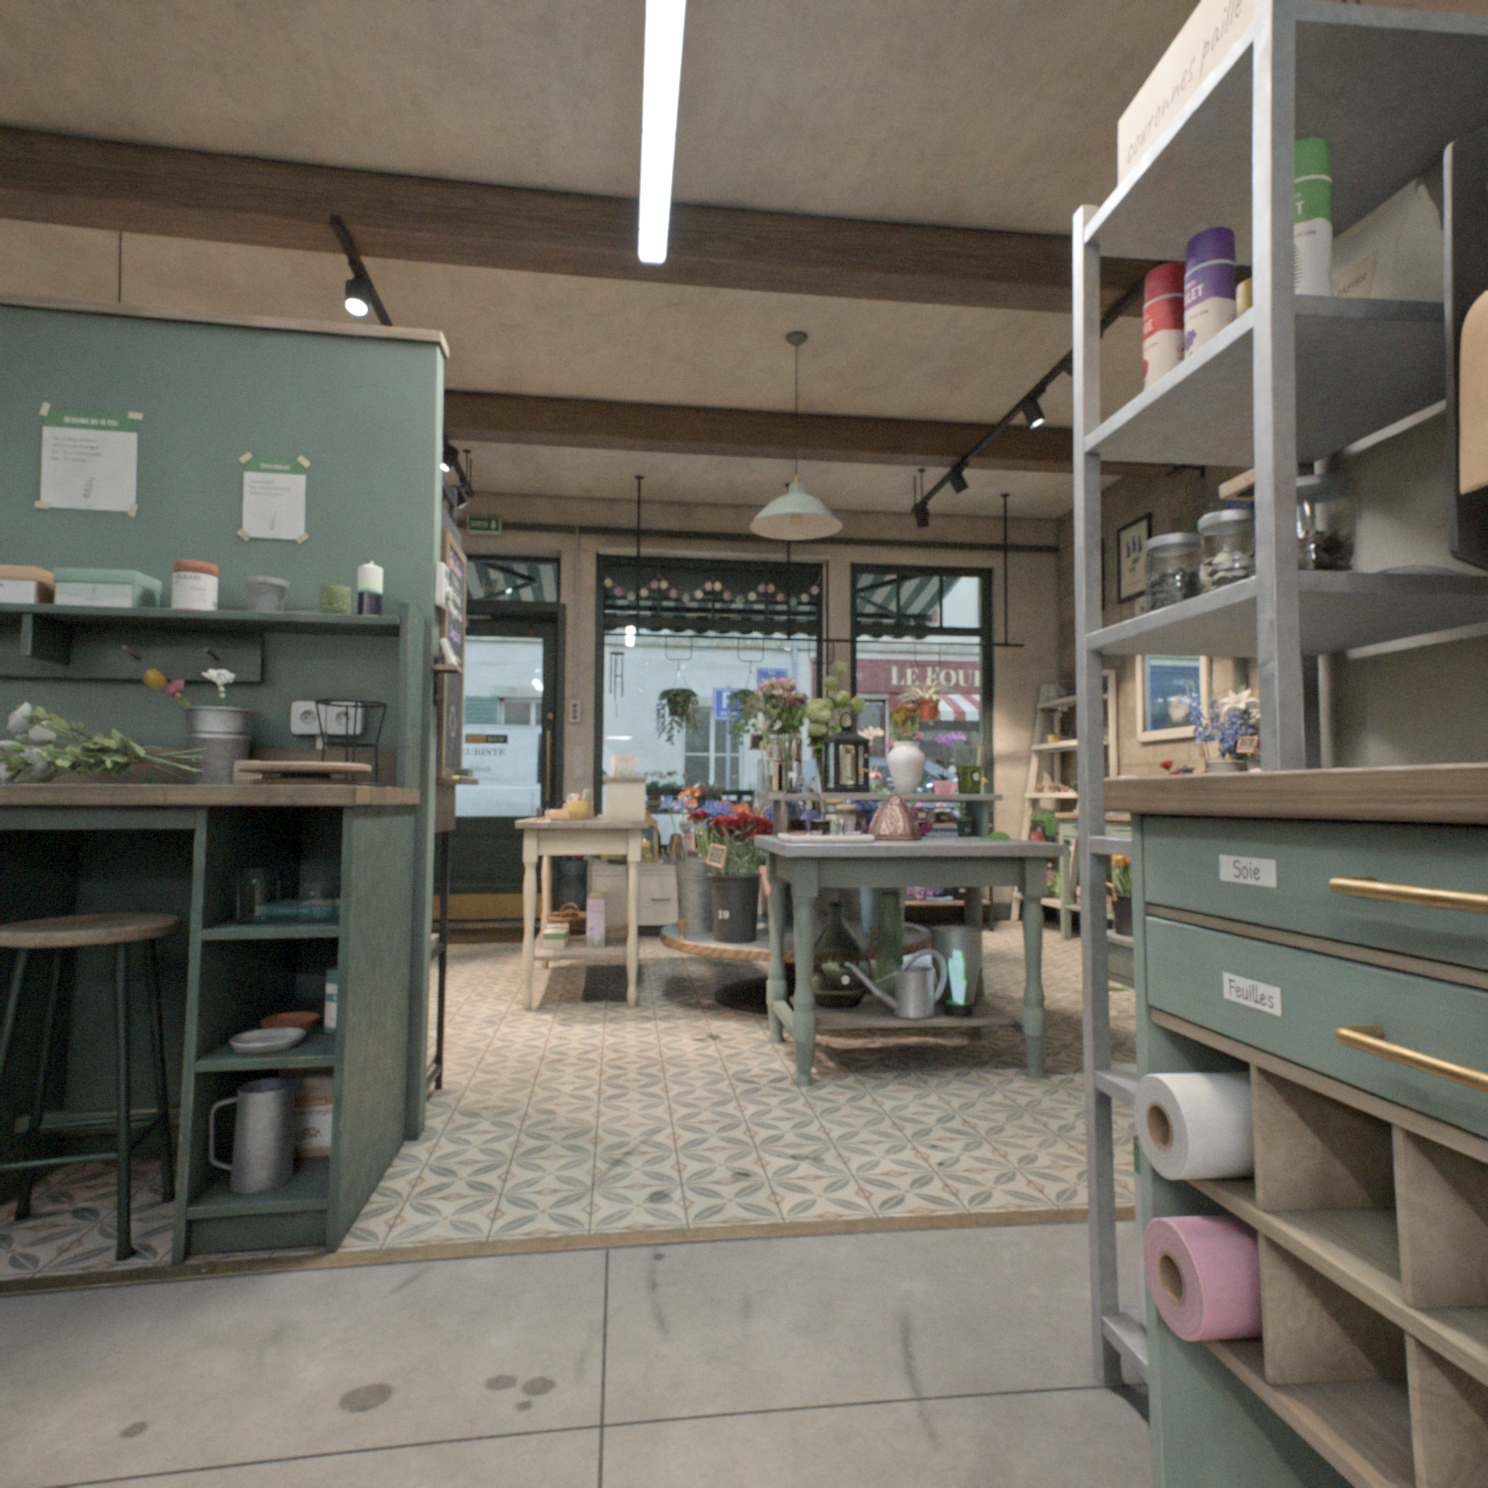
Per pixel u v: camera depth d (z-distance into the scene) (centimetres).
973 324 421.3
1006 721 694.3
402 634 230.7
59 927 190.2
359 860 193.4
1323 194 117.9
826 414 517.8
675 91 252.5
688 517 670.7
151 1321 161.6
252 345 248.2
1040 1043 298.0
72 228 360.9
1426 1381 65.2
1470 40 115.3
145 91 291.6
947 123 299.0
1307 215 117.8
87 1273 178.0
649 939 584.1
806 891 290.0
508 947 552.0
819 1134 246.6
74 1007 230.5
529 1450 129.1
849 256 344.6
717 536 670.5
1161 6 257.9
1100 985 146.9
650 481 627.3
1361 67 118.7
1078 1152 236.4
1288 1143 80.3
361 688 246.9
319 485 248.4
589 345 441.6
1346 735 151.8
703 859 414.0
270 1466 127.0
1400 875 64.8
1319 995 71.9
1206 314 135.5
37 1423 136.9
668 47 237.7
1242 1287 82.3
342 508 248.9
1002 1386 143.2
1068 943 579.7
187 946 234.5
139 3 260.7
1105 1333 143.0
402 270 382.3
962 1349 152.3
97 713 238.2
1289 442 108.4
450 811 281.9
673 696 606.7
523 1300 166.1
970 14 259.4
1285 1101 80.5
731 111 293.9
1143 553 590.7
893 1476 124.5
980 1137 245.7
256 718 243.1
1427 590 109.9
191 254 375.0
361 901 195.4
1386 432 145.4
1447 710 134.0
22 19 267.7
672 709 601.3
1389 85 121.7
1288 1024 75.1
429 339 253.2
